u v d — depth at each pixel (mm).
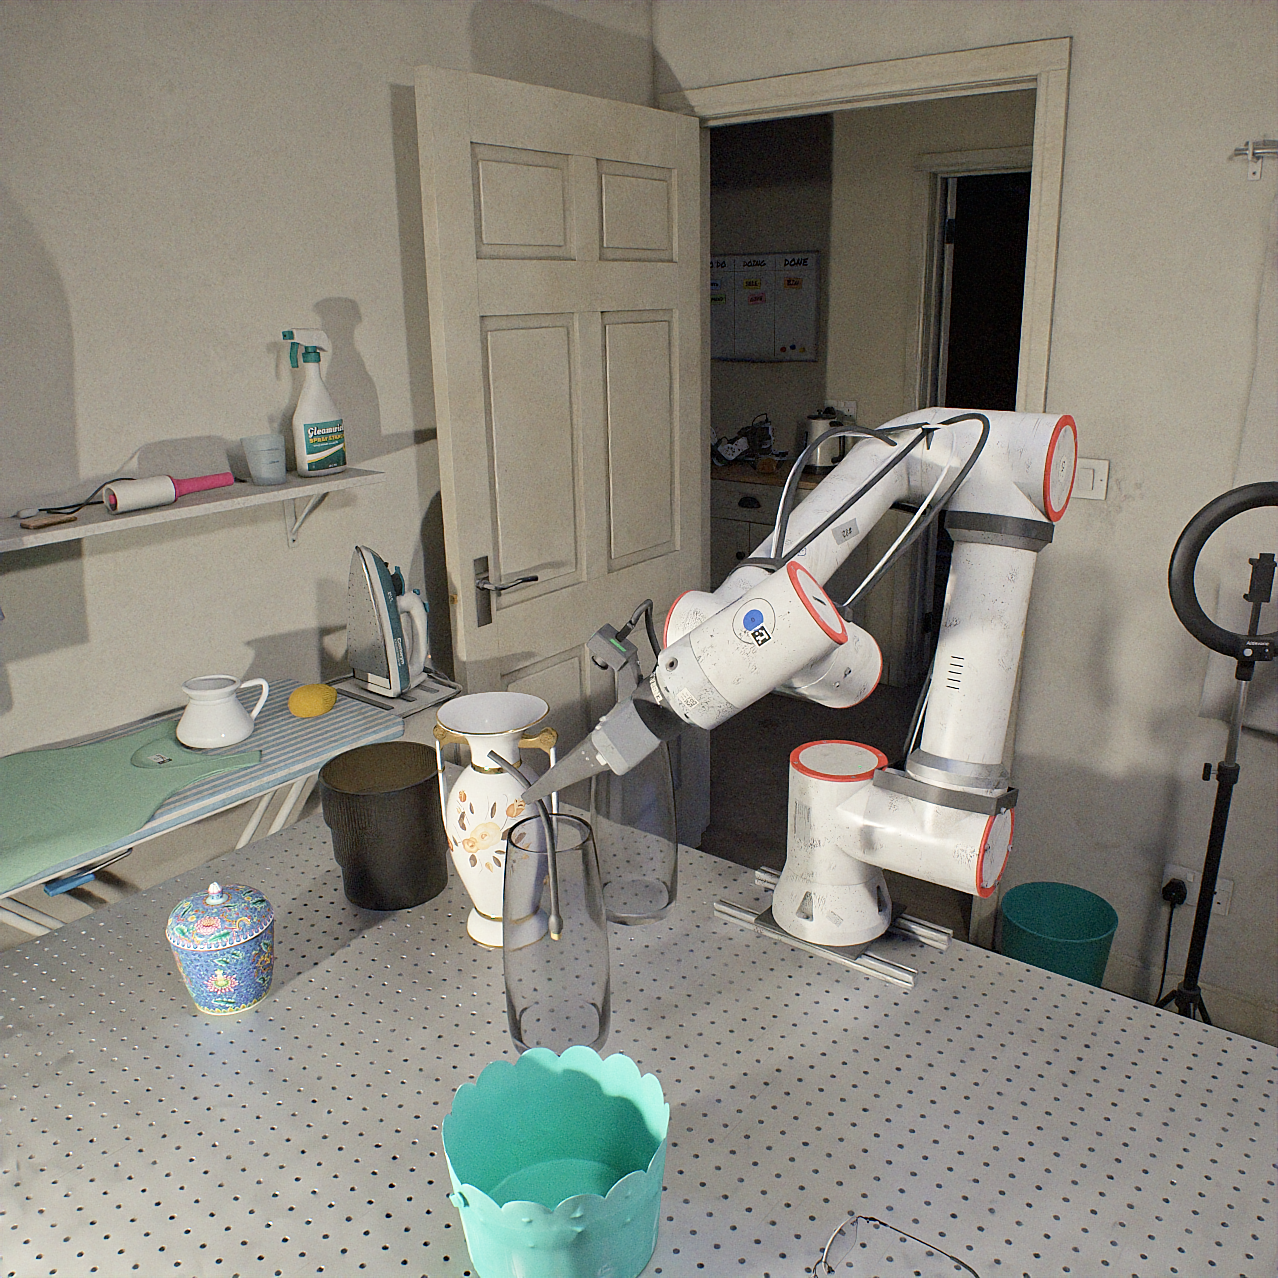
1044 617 2419
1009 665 1178
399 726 1881
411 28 2121
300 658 2197
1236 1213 915
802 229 4277
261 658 2125
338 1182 977
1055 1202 938
